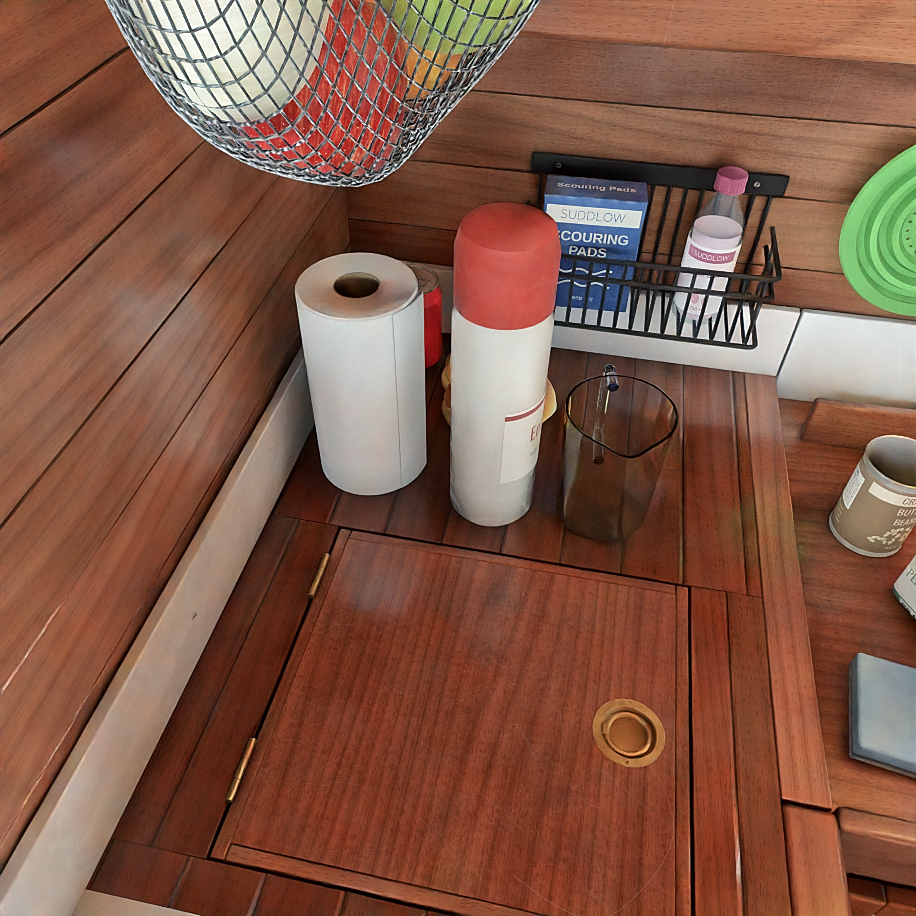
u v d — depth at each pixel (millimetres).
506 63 833
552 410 943
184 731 675
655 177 879
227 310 702
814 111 807
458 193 945
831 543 873
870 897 702
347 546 817
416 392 801
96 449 539
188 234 617
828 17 609
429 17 332
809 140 827
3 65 410
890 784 688
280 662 722
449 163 924
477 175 925
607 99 838
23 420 464
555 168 894
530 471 798
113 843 613
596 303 919
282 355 849
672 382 1010
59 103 455
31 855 515
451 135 898
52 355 480
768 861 610
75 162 475
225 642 736
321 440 840
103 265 516
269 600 769
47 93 443
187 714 686
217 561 728
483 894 590
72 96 464
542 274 625
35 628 504
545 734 677
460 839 617
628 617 761
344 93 327
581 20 642
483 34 340
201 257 642
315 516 845
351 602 769
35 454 478
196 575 689
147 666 627
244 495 766
